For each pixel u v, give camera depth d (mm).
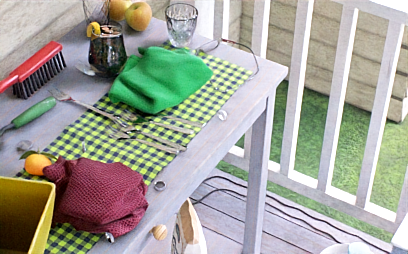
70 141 1955
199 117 2028
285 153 2874
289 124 2793
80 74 2143
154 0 2667
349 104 3549
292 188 2944
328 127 2712
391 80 2506
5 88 1997
